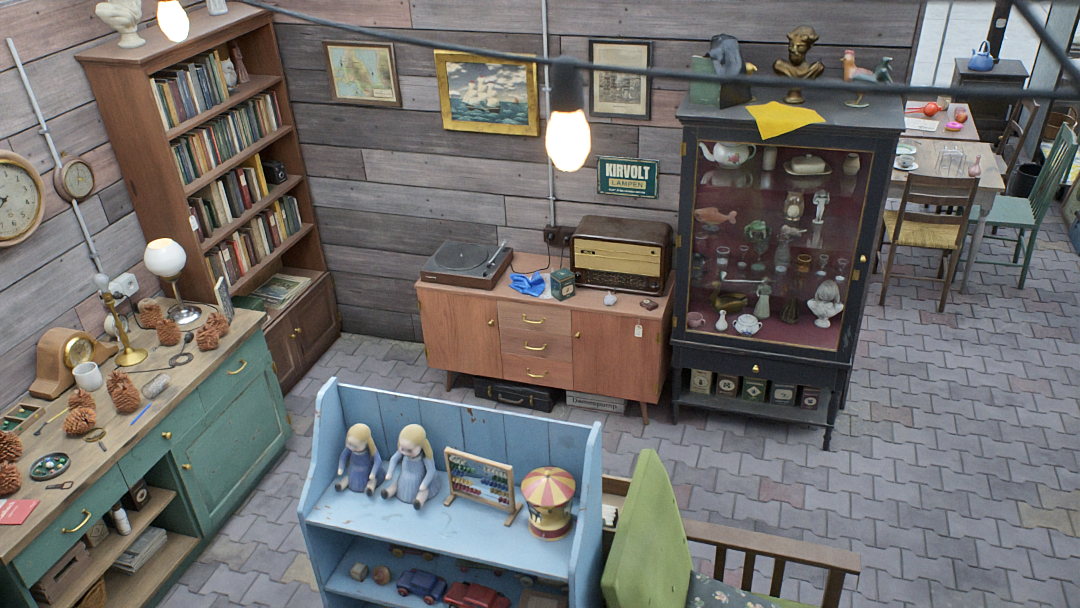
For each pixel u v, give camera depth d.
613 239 3.764
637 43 3.531
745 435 4.101
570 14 3.568
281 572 3.494
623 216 4.018
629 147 3.816
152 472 3.358
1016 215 4.992
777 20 3.332
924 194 4.835
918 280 5.267
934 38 9.901
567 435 2.280
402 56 3.913
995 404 4.223
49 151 3.231
